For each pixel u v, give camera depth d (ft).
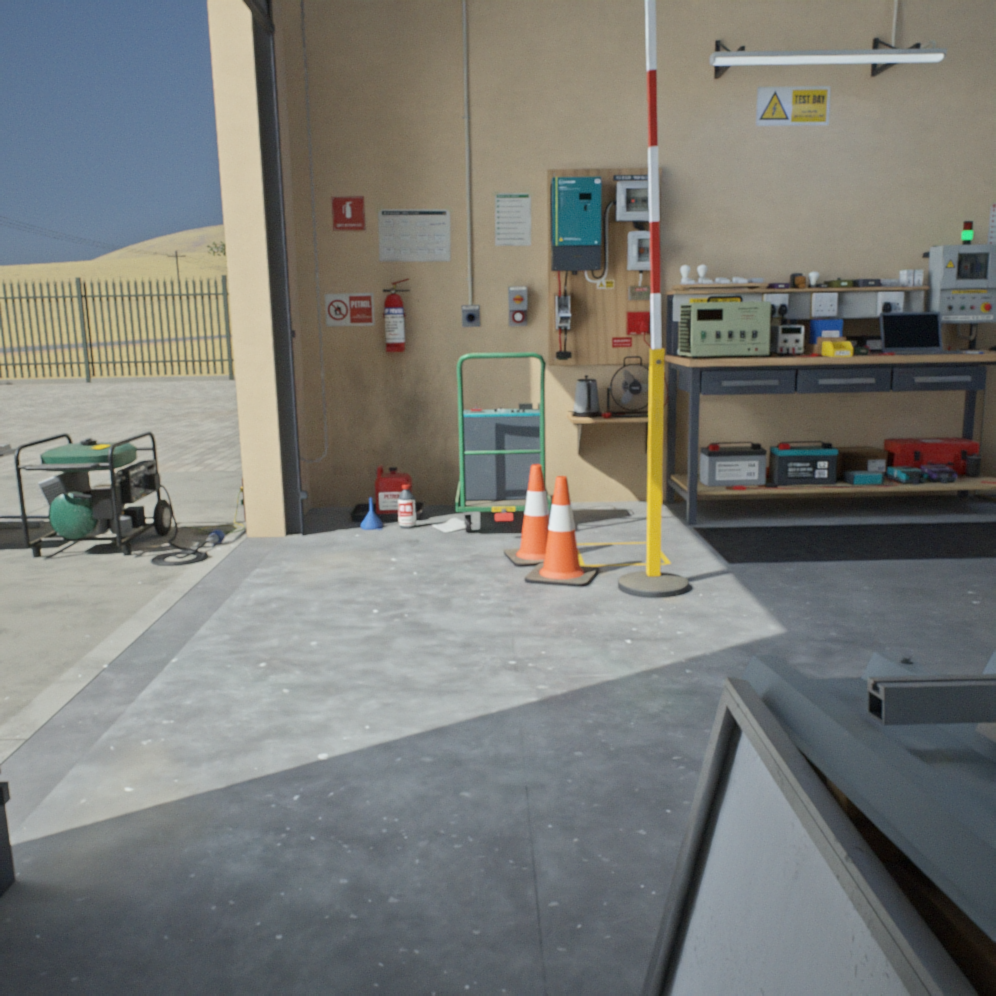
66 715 8.635
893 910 2.321
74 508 14.320
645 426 17.916
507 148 16.857
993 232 17.276
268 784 7.271
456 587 12.543
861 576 12.711
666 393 17.794
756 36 16.538
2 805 5.775
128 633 10.910
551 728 8.173
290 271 16.649
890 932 2.274
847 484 16.468
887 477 17.045
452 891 5.865
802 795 2.906
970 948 2.459
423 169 16.909
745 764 3.634
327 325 17.438
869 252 17.320
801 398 17.851
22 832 6.644
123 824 6.726
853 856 2.551
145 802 7.031
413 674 9.481
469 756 7.676
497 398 17.766
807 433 17.990
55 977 5.155
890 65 15.946
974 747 3.173
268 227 14.883
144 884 5.999
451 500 18.153
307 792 7.136
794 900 2.988
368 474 18.026
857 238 17.266
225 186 14.579
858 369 15.530
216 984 5.077
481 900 5.769
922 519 16.133
